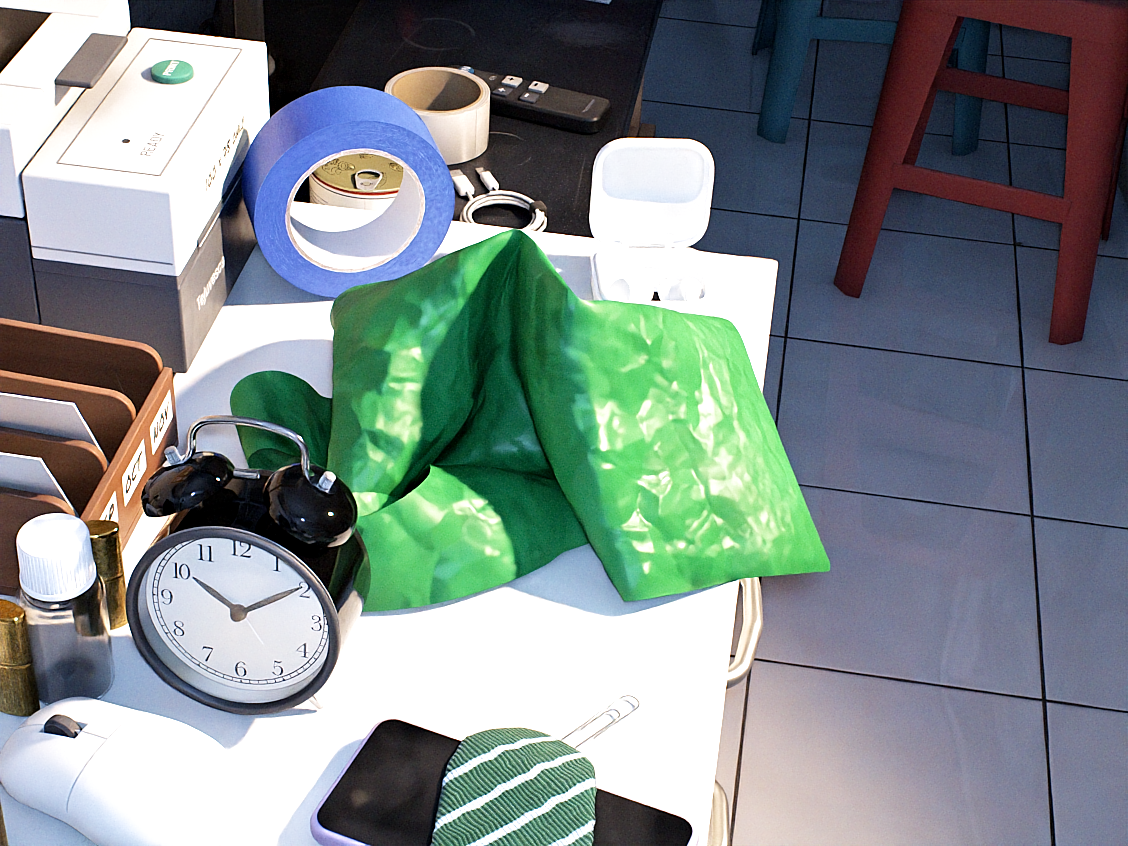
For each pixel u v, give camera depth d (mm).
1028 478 2276
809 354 2458
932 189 2456
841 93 3039
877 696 1974
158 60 1122
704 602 955
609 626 938
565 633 932
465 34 1896
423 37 1886
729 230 2691
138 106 1077
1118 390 2429
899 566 2137
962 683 1995
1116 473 2292
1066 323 2487
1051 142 2945
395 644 920
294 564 822
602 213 1170
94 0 1122
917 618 2071
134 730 816
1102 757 1921
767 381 2406
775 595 2089
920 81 2390
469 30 1904
